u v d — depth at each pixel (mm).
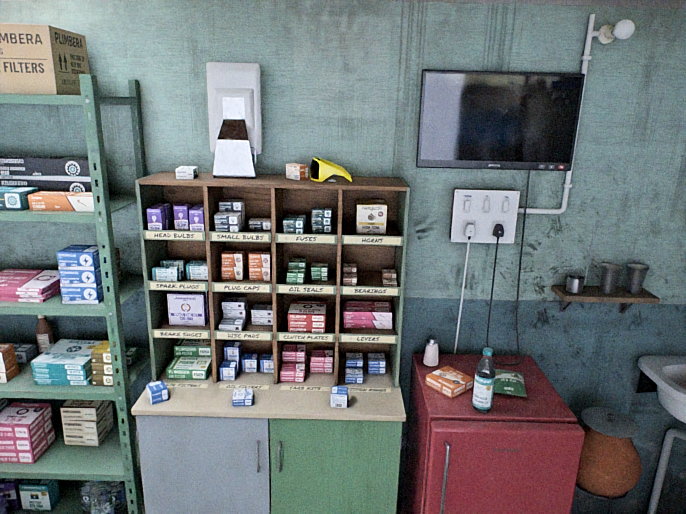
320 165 1774
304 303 1976
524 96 1789
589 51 1800
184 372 1942
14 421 1924
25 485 2155
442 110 1804
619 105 1870
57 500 2235
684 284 2062
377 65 1837
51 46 1551
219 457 1813
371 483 1840
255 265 1879
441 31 1804
